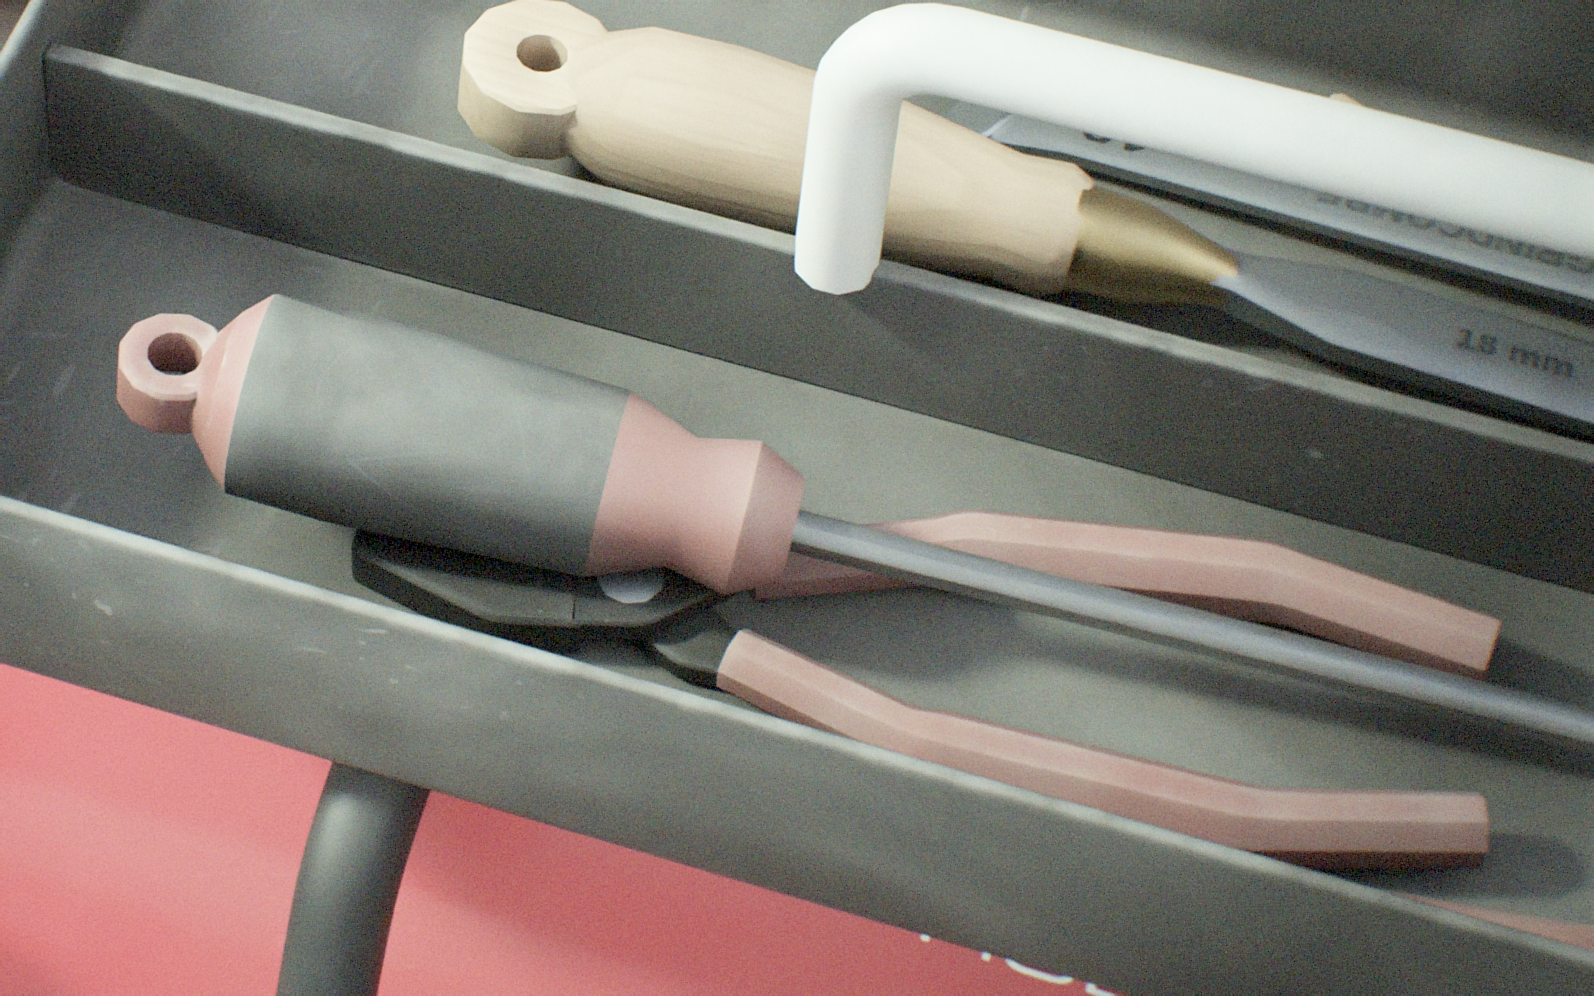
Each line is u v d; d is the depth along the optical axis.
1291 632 0.669
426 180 0.697
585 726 0.621
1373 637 0.658
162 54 0.751
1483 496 0.666
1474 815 0.631
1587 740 0.642
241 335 0.652
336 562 0.676
